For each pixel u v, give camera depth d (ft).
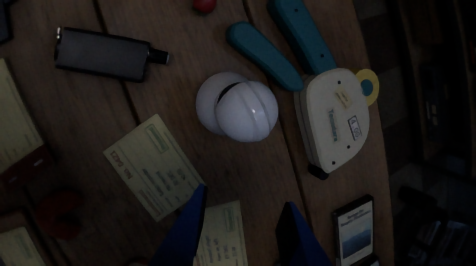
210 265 1.345
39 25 0.932
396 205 6.165
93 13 0.995
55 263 1.110
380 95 5.414
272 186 1.368
